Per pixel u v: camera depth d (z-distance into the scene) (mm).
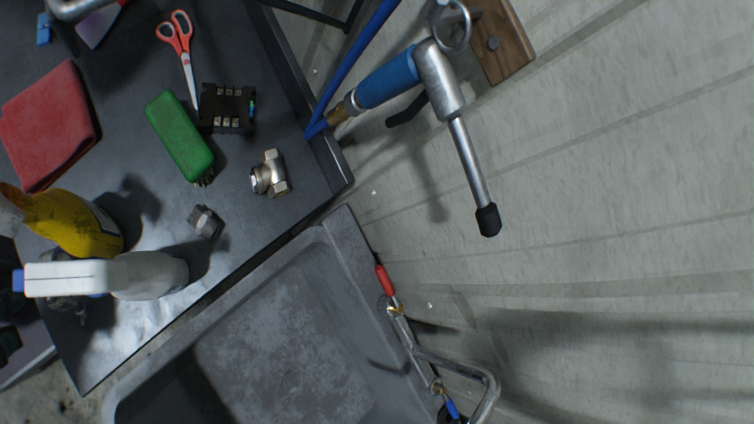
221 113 418
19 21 237
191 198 405
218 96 418
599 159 204
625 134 175
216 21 457
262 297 722
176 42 403
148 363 329
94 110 323
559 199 255
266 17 434
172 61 406
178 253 383
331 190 539
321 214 844
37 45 259
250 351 680
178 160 353
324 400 759
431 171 400
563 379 346
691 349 167
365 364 741
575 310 268
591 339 279
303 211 505
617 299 219
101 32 328
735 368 130
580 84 191
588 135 202
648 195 175
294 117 520
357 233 548
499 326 425
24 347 480
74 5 82
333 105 531
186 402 541
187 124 363
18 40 237
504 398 480
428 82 212
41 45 262
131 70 363
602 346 265
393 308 498
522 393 447
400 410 710
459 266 445
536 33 188
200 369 603
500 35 200
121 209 339
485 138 301
